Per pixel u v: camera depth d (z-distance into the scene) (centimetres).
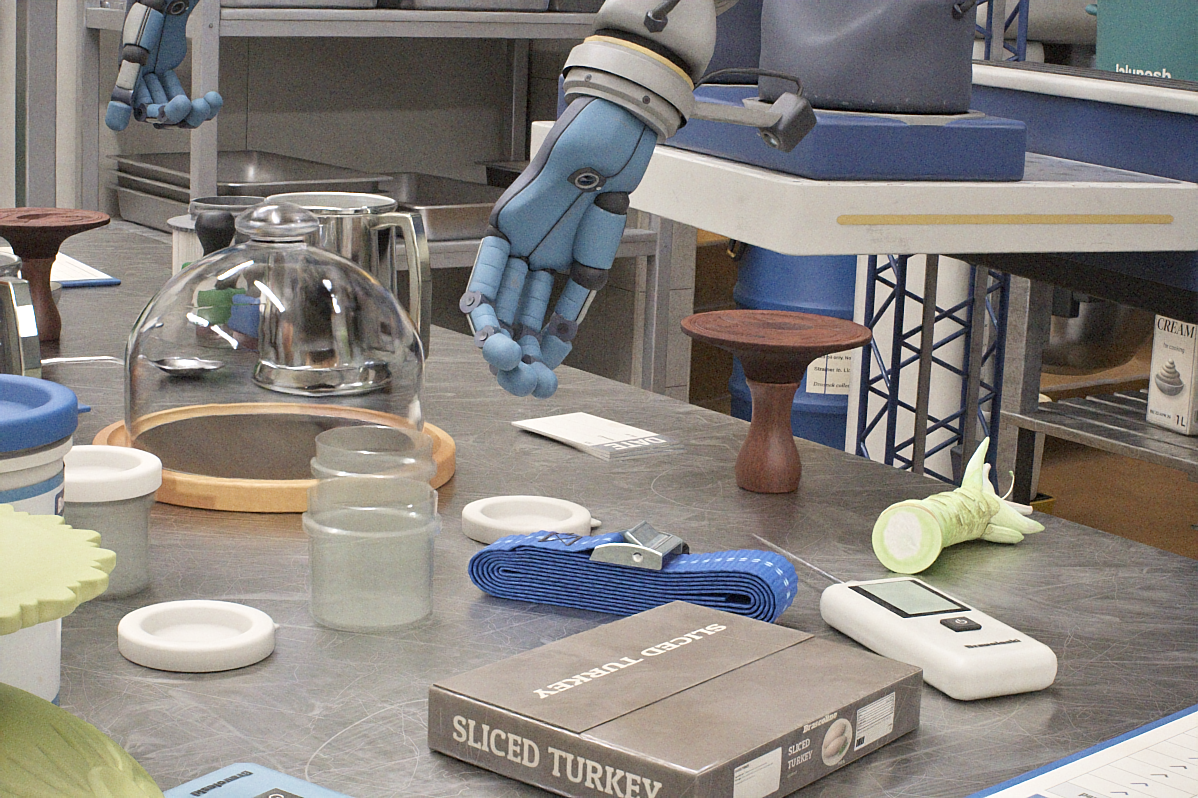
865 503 111.8
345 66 412.0
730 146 138.3
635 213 413.4
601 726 70.3
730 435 126.7
